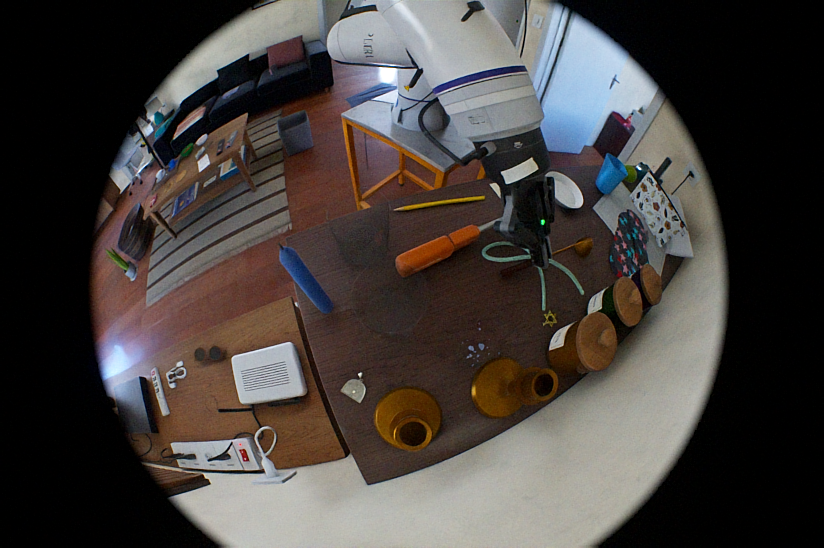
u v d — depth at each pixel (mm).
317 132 1659
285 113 1807
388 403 312
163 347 1025
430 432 201
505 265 399
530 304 378
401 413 232
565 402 287
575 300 383
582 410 224
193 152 1075
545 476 140
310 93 1951
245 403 489
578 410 232
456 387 332
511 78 146
